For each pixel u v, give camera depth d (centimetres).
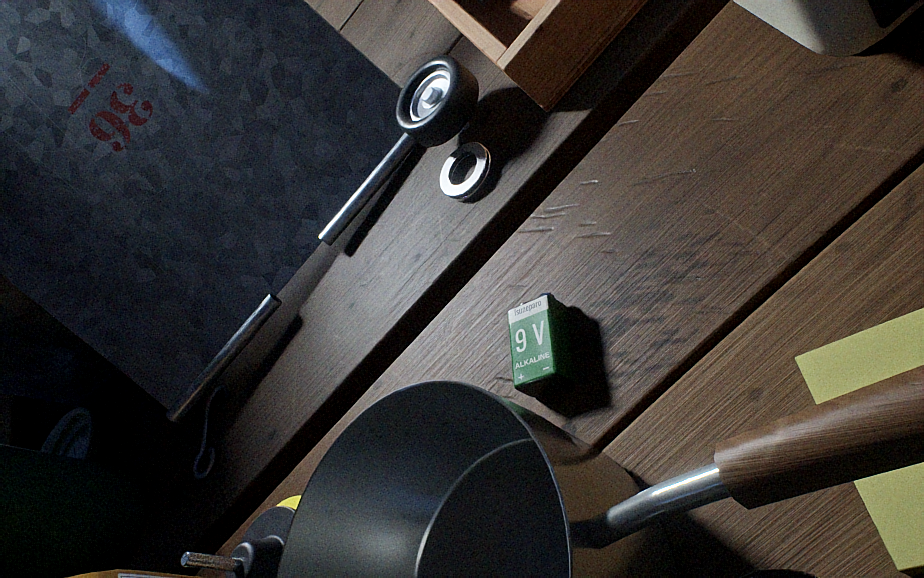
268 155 58.0
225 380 62.3
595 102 46.5
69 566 58.3
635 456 32.4
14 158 59.2
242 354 62.2
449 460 36.2
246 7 57.1
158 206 58.9
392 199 56.7
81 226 59.4
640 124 39.4
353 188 57.9
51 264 59.8
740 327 31.6
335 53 57.0
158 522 60.5
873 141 31.1
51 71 58.4
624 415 33.5
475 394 30.2
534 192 48.5
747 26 37.4
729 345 31.6
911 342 26.5
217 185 58.5
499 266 42.2
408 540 36.6
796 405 29.0
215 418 61.0
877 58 32.4
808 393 28.9
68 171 59.1
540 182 48.2
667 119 38.3
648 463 31.9
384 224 56.2
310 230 58.4
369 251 56.1
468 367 40.8
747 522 28.6
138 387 71.6
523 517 34.1
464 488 36.9
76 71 58.3
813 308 30.0
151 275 59.5
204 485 58.4
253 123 57.9
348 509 34.1
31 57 58.4
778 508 28.1
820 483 18.8
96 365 71.9
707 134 36.4
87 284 59.8
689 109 37.7
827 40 30.2
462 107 49.6
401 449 34.4
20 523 55.6
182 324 59.7
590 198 39.7
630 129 39.7
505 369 39.0
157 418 67.1
